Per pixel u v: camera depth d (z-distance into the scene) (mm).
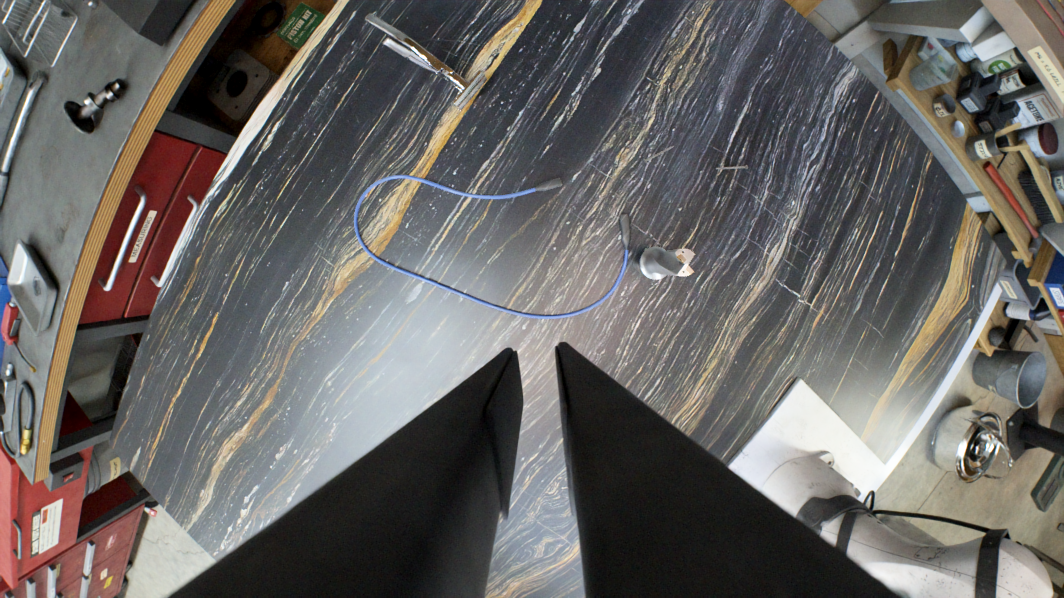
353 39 540
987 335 1092
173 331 601
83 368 1172
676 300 544
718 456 558
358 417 587
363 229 563
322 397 589
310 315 579
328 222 565
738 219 529
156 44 426
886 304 521
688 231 535
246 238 576
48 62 439
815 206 518
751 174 522
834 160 510
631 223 539
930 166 495
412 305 567
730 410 551
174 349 604
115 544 1246
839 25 1061
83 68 438
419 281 564
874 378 532
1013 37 334
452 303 563
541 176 542
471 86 500
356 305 572
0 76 447
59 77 443
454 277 560
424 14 530
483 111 539
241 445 609
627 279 546
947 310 512
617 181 536
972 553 228
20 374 502
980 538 235
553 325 557
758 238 529
